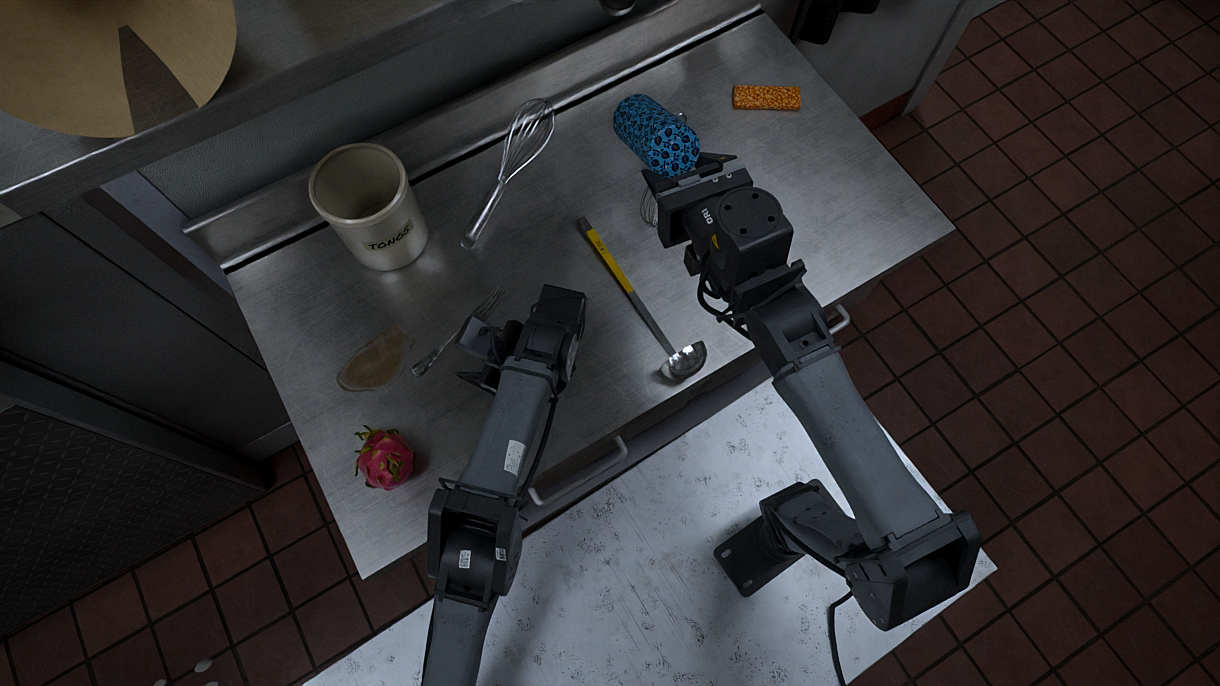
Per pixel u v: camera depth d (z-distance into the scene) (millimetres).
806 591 1003
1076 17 2527
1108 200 2263
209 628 1821
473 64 1191
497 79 1224
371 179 1172
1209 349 2079
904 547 592
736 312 712
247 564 1876
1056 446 1978
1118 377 2051
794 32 1500
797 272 690
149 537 1779
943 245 2206
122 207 1057
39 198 653
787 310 680
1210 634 1807
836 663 964
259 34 694
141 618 1831
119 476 1476
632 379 1132
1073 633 1808
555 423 1106
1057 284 2156
